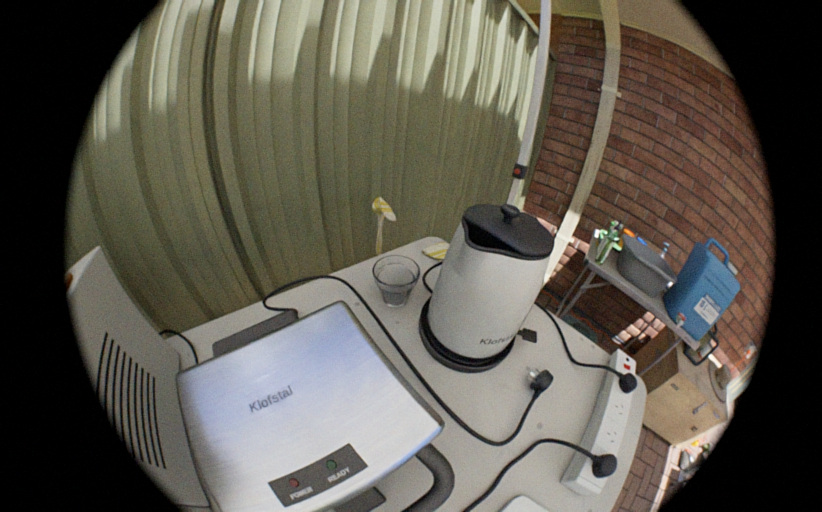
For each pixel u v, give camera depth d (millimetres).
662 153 556
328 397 153
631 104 605
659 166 602
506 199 1224
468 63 537
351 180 535
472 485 133
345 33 293
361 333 220
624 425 128
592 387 233
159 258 214
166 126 144
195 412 77
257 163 342
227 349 159
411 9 324
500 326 228
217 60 149
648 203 732
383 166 580
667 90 344
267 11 153
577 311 1317
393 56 399
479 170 888
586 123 901
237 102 243
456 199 908
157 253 207
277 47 227
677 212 567
